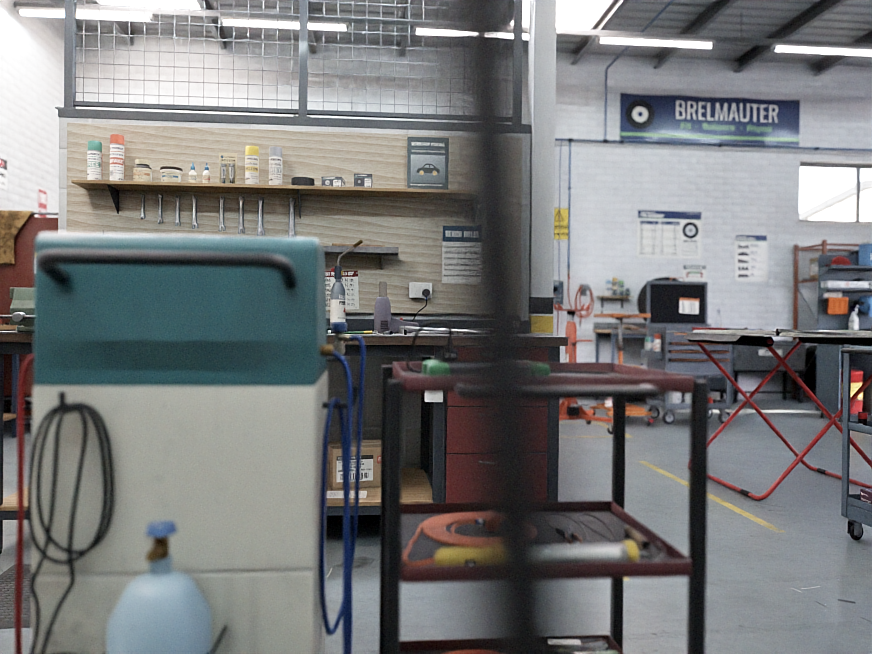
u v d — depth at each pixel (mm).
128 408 1275
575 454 5180
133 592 1152
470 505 135
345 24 7061
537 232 136
